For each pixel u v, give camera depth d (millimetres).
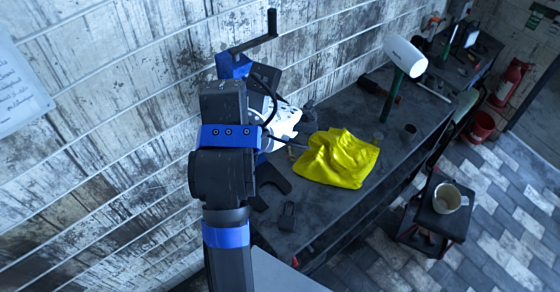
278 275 815
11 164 529
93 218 827
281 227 906
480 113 2239
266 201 987
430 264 1669
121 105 677
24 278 743
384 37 1342
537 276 1550
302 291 786
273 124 439
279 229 914
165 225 1132
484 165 2140
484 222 1829
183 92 794
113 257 1018
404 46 920
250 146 338
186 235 1293
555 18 1422
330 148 1069
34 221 658
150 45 633
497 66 1941
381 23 1243
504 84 1843
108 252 978
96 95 608
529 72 1737
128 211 929
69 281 907
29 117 503
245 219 327
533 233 1745
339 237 1297
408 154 1118
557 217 1816
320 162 1030
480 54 1658
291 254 876
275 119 451
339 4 980
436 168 2034
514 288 1513
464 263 1653
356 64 1329
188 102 829
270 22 666
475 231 1790
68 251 820
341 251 1745
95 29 512
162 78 717
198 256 1519
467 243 1740
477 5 1824
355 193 1009
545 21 1495
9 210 585
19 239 652
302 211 966
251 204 967
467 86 1587
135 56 623
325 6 942
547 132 2391
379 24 1237
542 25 1519
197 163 310
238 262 322
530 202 1909
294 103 1199
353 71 1353
